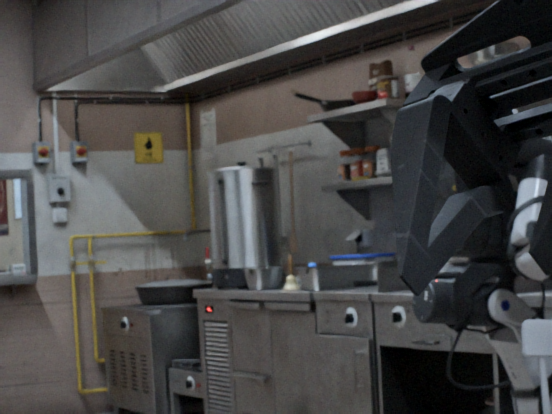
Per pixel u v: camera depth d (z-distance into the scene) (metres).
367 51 5.557
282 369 4.964
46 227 6.712
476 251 2.989
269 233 5.443
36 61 6.640
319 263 6.006
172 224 7.148
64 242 6.767
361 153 5.460
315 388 4.736
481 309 2.972
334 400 4.563
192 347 6.283
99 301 6.866
